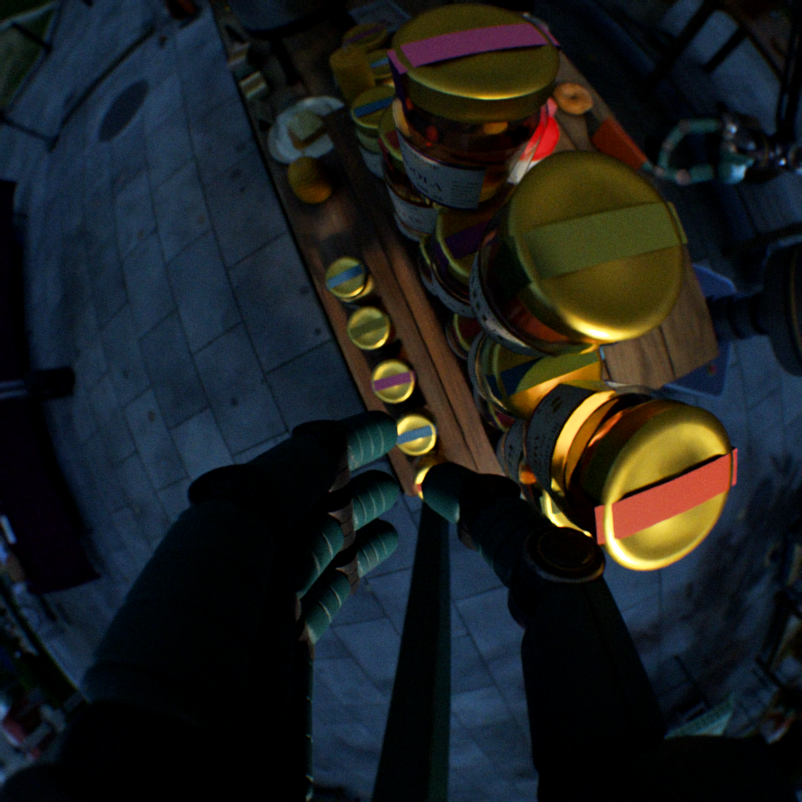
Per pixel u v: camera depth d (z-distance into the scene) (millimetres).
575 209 72
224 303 1447
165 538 66
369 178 386
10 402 1384
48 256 1605
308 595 132
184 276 1455
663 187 1092
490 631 1540
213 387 1519
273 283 1403
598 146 444
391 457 594
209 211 1387
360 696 1758
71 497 1899
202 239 1413
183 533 65
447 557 632
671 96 952
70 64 1290
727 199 1023
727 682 1424
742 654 1369
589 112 441
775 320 421
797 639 1015
